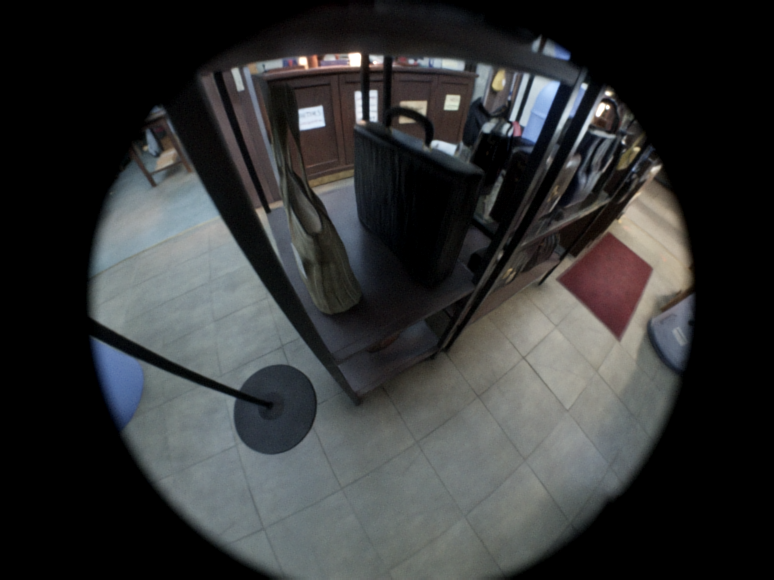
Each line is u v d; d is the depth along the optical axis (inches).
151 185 78.94
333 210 27.25
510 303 46.83
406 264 21.24
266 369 35.79
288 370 35.98
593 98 8.38
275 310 43.44
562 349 40.52
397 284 20.59
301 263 13.10
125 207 70.39
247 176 56.15
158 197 73.27
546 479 27.18
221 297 44.63
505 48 4.84
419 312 18.92
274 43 2.89
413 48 5.63
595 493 25.03
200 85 2.77
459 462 29.33
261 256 6.41
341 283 15.15
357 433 31.47
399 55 15.56
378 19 3.28
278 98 8.22
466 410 33.94
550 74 6.23
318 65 48.56
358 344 17.02
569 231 56.08
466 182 11.90
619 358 39.17
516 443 30.71
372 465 28.90
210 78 34.15
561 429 31.58
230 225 5.15
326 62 47.39
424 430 32.07
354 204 28.16
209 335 39.18
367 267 21.67
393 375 31.75
